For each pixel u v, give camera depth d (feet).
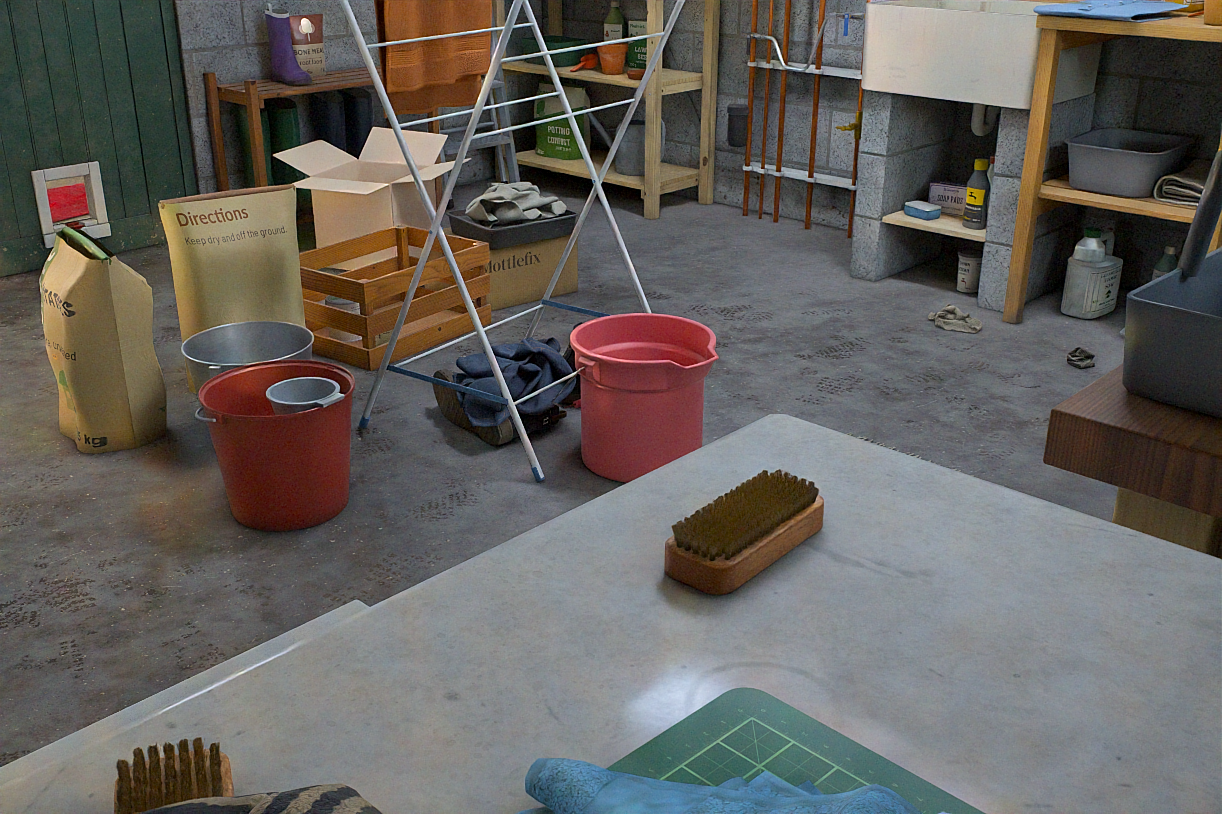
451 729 1.961
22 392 10.567
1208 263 3.239
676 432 8.863
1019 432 9.862
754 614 2.272
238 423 7.927
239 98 14.246
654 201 15.956
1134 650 2.169
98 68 13.685
